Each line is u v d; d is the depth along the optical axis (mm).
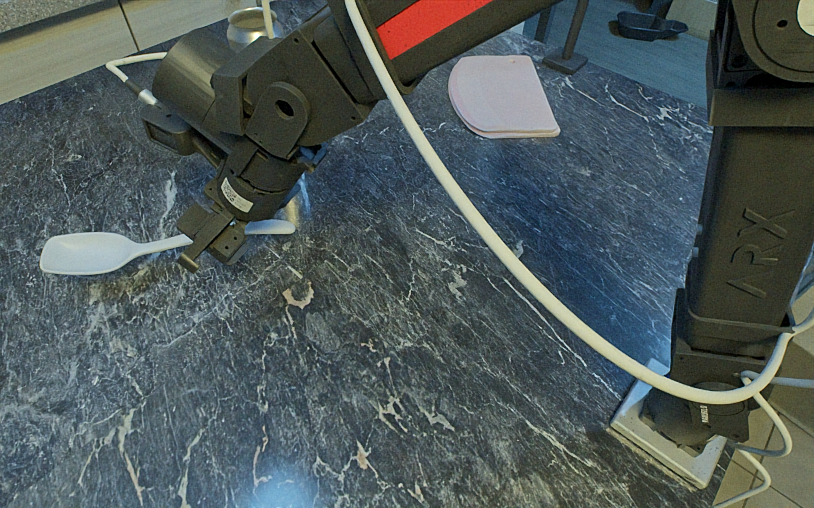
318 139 301
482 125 701
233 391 438
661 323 504
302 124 287
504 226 586
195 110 325
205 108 322
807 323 263
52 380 437
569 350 479
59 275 514
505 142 695
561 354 476
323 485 390
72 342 463
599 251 566
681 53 2597
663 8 2975
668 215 610
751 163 215
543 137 706
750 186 223
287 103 304
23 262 523
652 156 688
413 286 523
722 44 191
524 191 628
